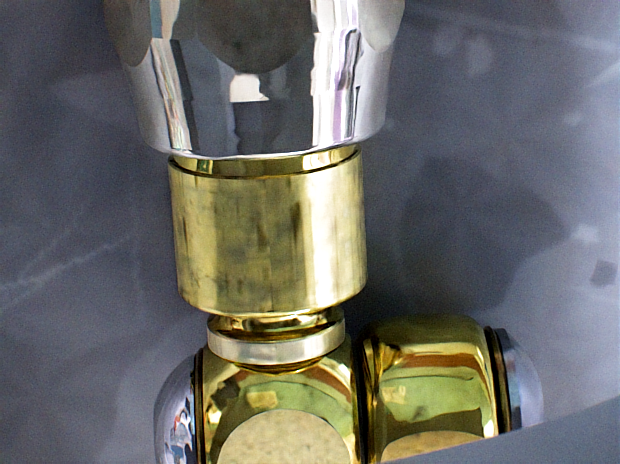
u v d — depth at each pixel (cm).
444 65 16.8
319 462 15.4
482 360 15.7
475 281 17.4
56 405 17.5
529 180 17.2
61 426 17.5
